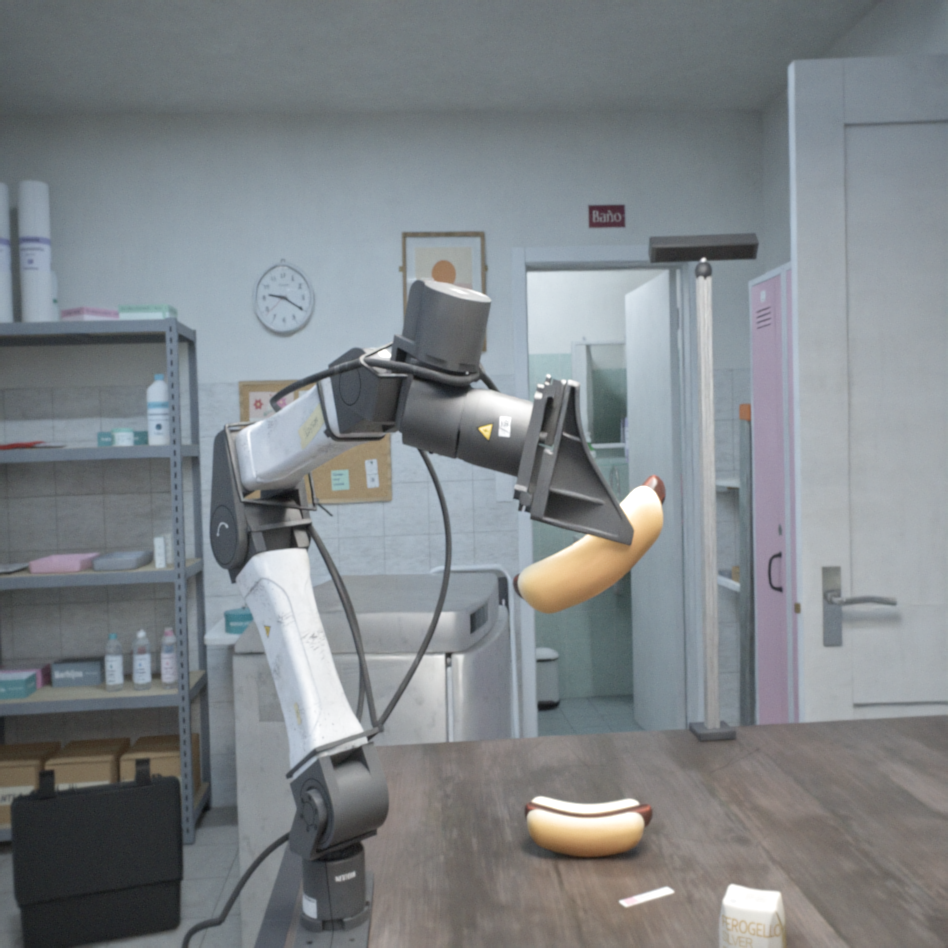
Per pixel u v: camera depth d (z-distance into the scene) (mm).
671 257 1508
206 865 3581
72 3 3075
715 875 1040
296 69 3664
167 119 4085
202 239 4110
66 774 3774
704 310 1512
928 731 1516
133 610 4122
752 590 3418
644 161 4272
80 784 3779
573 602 789
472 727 2397
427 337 779
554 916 962
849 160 2048
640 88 3985
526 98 4054
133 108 4011
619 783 1332
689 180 4292
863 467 2065
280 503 999
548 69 3750
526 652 4267
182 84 3772
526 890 1020
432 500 4225
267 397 4142
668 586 4583
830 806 1223
